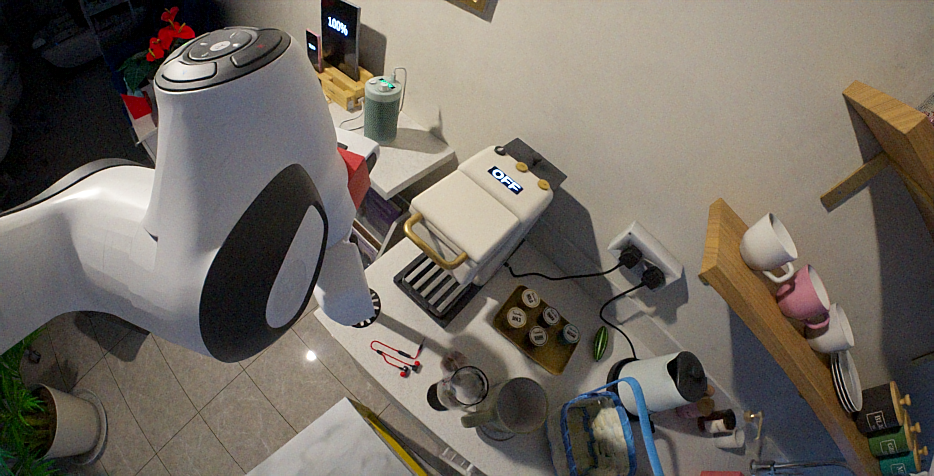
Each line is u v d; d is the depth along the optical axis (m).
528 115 0.578
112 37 1.505
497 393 0.475
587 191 0.607
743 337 0.543
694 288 0.569
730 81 0.319
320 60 0.688
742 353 0.565
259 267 0.116
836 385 0.302
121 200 0.094
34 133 1.052
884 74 0.162
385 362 0.554
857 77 0.191
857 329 0.340
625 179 0.535
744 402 0.633
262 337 0.130
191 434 0.929
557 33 0.434
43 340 0.733
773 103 0.294
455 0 0.488
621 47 0.389
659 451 0.618
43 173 1.014
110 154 1.299
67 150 1.158
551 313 0.663
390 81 0.605
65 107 1.260
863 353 0.344
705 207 0.460
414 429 1.273
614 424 0.539
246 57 0.093
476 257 0.386
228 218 0.108
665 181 0.485
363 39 0.691
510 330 0.660
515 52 0.502
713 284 0.341
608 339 0.729
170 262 0.093
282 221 0.127
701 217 0.476
